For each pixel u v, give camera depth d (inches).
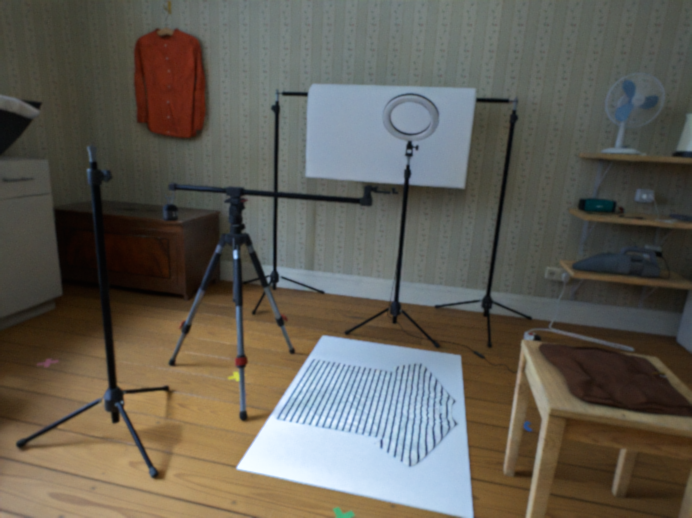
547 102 95.33
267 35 104.74
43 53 103.08
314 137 97.35
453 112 89.92
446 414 65.66
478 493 51.25
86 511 45.96
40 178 87.93
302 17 102.10
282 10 102.69
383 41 99.56
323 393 69.18
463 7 94.57
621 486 51.39
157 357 78.21
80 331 86.58
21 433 57.05
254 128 110.72
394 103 77.71
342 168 97.62
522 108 96.64
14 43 96.06
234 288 64.75
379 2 97.87
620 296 101.31
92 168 48.94
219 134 113.07
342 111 94.63
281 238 116.07
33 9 99.53
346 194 109.57
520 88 95.82
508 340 93.23
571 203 98.97
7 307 83.90
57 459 52.93
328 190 110.32
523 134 97.81
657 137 92.44
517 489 52.18
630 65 90.51
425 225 107.15
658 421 36.50
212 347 83.01
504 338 94.12
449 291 109.12
